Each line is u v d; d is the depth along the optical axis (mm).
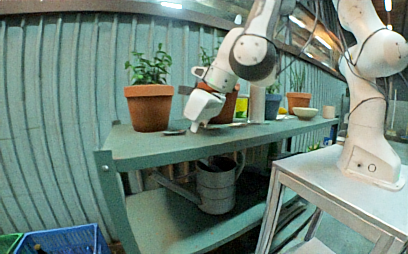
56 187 496
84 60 519
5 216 336
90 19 490
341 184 297
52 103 469
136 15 588
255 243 729
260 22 268
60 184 516
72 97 512
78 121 543
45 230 409
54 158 496
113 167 244
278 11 261
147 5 586
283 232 796
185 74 772
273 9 260
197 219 528
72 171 549
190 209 584
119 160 252
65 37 448
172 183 494
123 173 624
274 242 729
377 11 1879
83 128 564
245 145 408
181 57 756
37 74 403
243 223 504
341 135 1870
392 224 142
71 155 542
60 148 508
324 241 771
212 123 605
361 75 325
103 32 537
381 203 197
